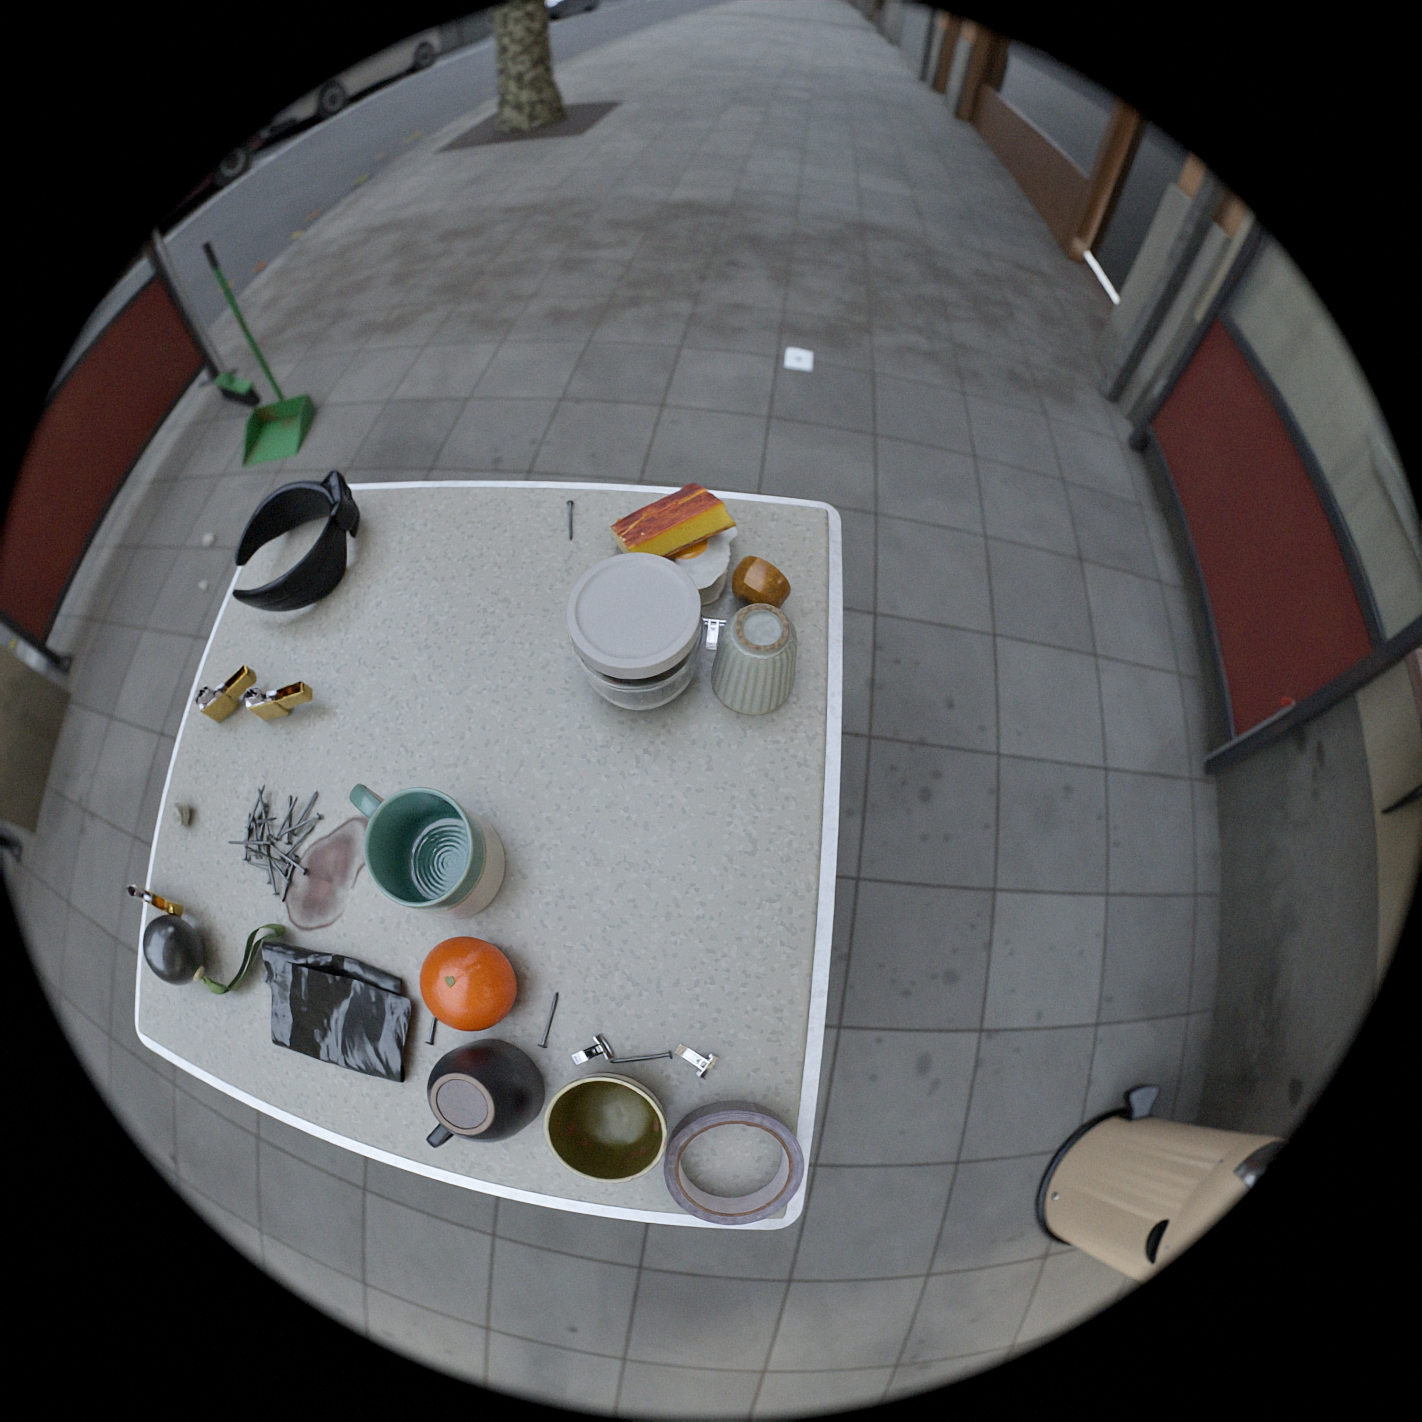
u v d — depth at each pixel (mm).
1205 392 1287
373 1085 440
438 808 517
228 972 465
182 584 1488
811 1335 825
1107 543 1604
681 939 509
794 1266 910
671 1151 405
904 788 1317
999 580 1529
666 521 593
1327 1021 694
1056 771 1336
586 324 1896
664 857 536
